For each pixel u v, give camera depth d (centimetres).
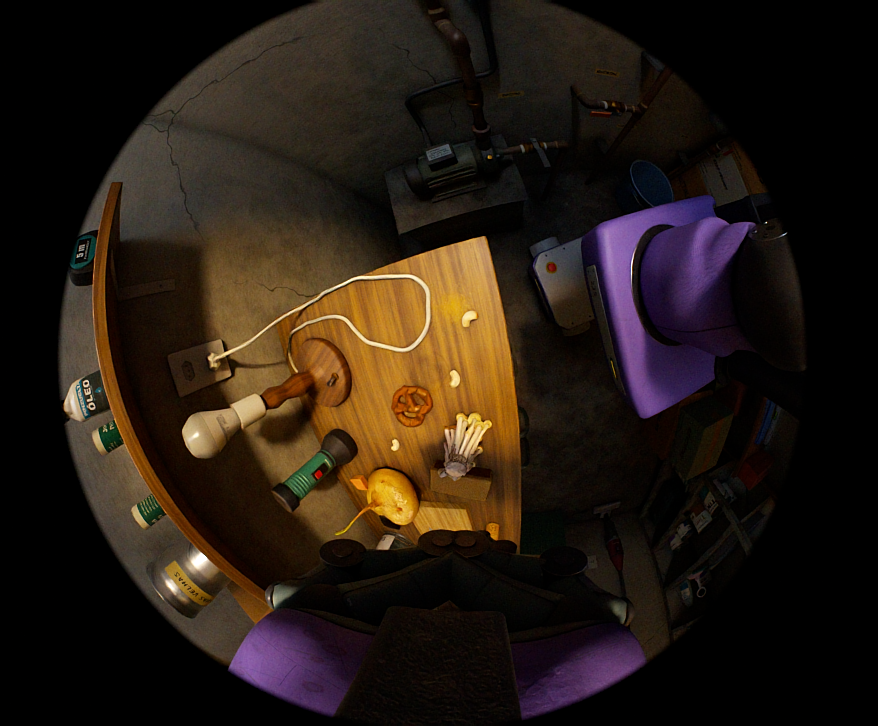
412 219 69.4
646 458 96.7
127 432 5.8
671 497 68.9
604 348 26.3
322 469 34.1
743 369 8.8
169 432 16.3
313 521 38.8
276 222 40.7
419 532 47.4
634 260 17.1
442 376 32.1
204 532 11.6
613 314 20.4
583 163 63.1
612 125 31.2
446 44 13.2
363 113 33.2
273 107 18.9
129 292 10.0
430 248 108.6
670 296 12.4
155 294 15.3
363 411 39.1
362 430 40.8
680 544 41.5
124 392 7.0
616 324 20.5
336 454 38.4
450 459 25.7
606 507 111.4
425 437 36.3
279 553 26.9
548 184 65.7
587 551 97.6
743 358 8.9
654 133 23.9
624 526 99.4
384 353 34.1
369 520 53.3
